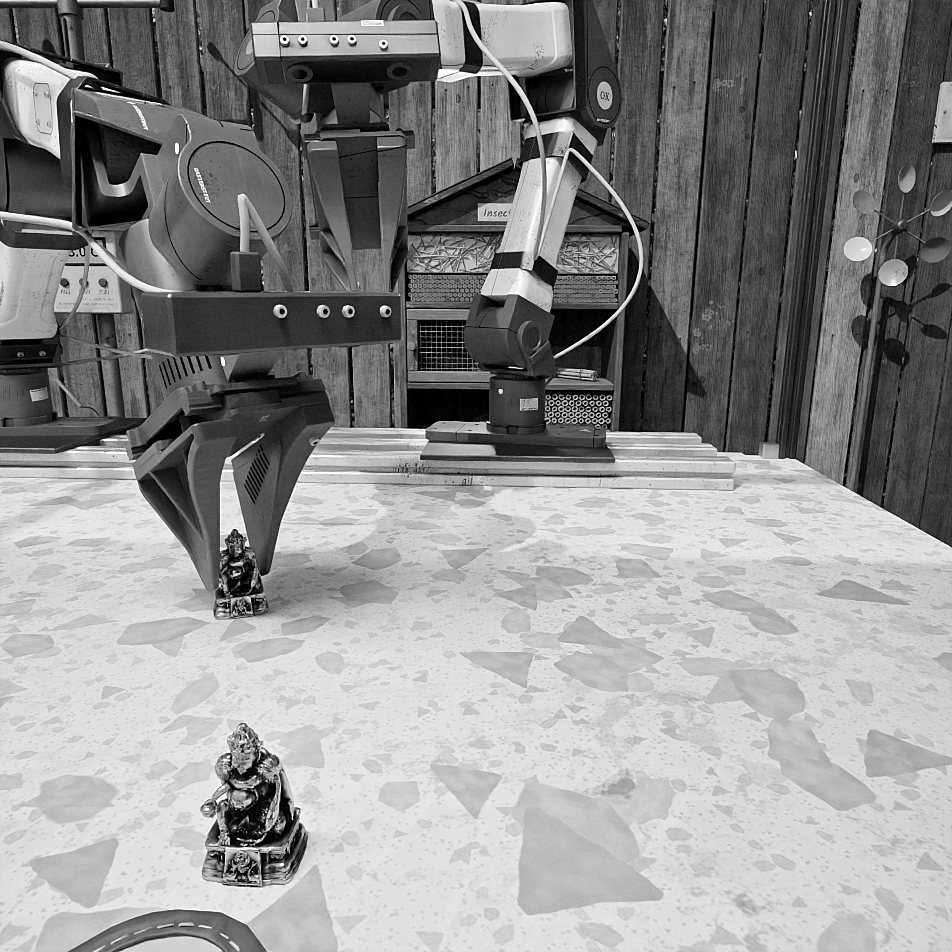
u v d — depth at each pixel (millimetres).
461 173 1993
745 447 2159
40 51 523
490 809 274
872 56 1902
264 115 1969
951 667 383
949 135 1925
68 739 316
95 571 509
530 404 777
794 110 1936
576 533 598
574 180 769
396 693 354
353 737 319
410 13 580
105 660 384
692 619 438
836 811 274
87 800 278
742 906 231
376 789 285
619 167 1979
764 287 2048
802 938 220
